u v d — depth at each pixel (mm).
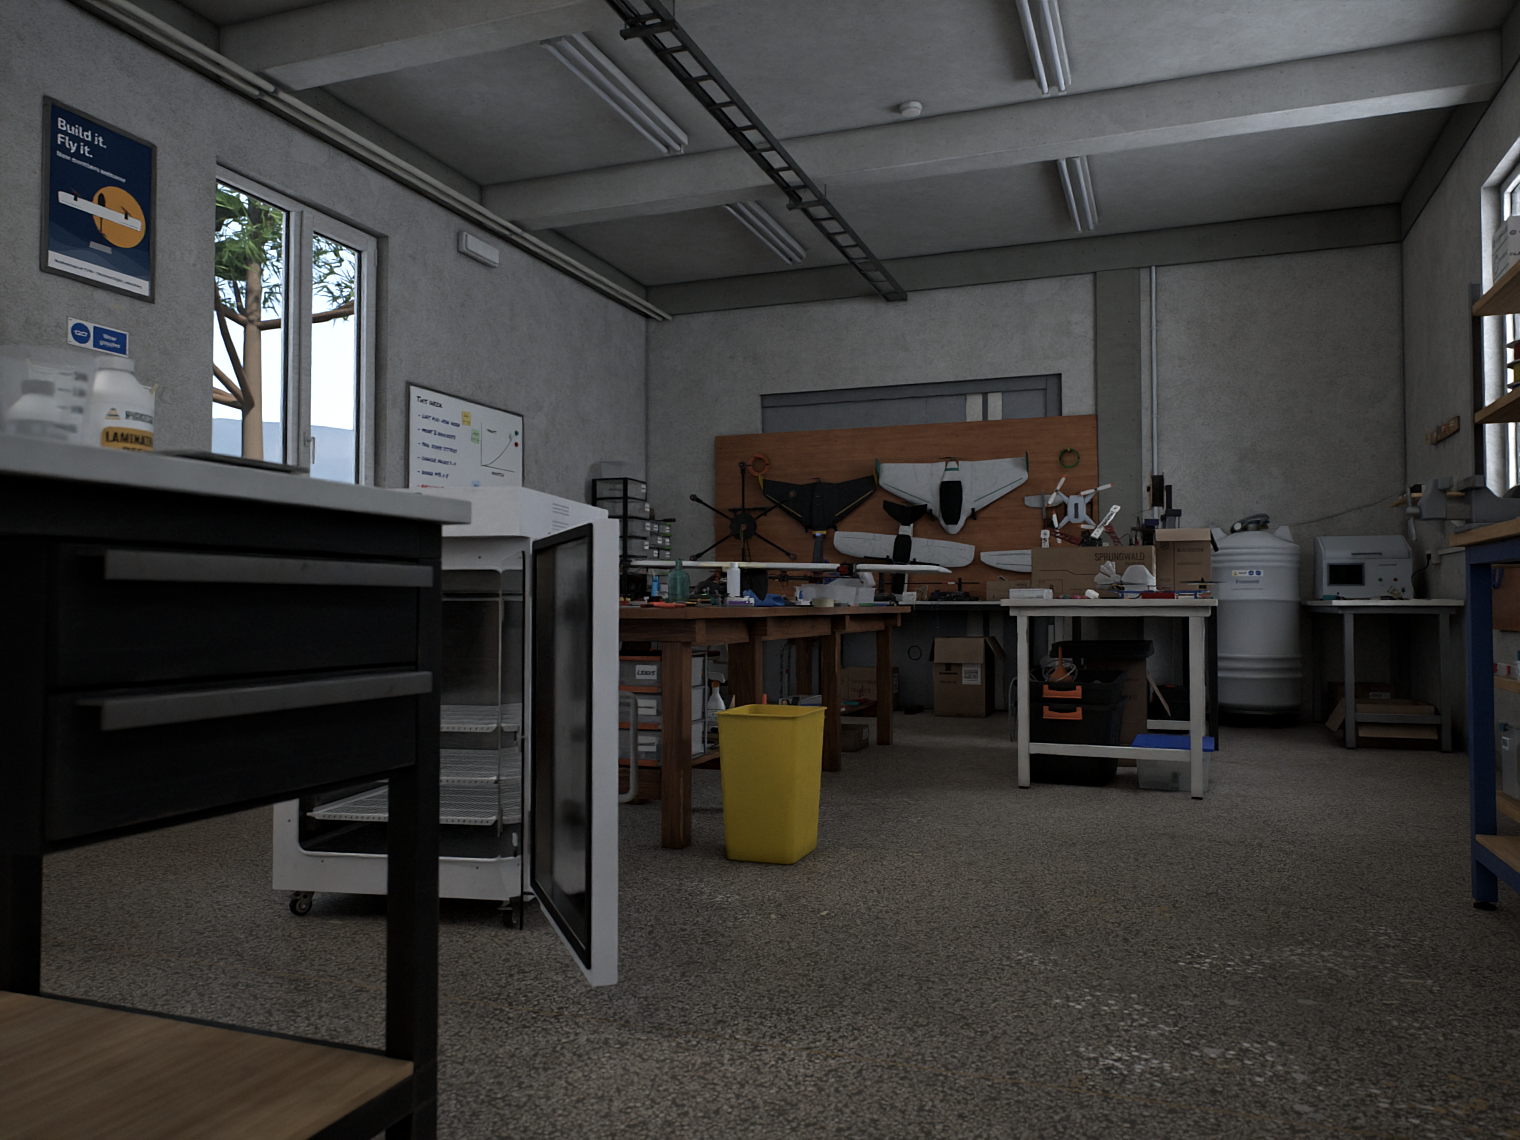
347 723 1215
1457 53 4746
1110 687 4329
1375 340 6774
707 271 8111
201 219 4592
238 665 1073
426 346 5980
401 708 1300
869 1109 1579
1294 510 6904
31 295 3900
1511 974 2154
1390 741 5525
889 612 5426
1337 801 4048
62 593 904
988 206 6790
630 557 7510
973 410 7679
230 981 2117
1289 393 6932
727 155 5924
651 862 3093
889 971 2173
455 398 6196
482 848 2559
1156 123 5166
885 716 5675
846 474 7881
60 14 4014
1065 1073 1700
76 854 3195
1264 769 4835
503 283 6682
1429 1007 1978
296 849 2533
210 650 1042
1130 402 7233
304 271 5210
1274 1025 1893
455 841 2635
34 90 3919
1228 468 7043
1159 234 7199
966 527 7573
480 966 2204
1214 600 4054
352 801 2696
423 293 5960
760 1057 1760
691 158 5997
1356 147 5916
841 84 5197
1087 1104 1594
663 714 3284
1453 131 5469
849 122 5607
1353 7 4529
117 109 4229
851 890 2789
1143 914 2572
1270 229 6969
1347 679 5520
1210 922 2507
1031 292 7504
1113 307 7287
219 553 1053
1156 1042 1820
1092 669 4977
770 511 8074
